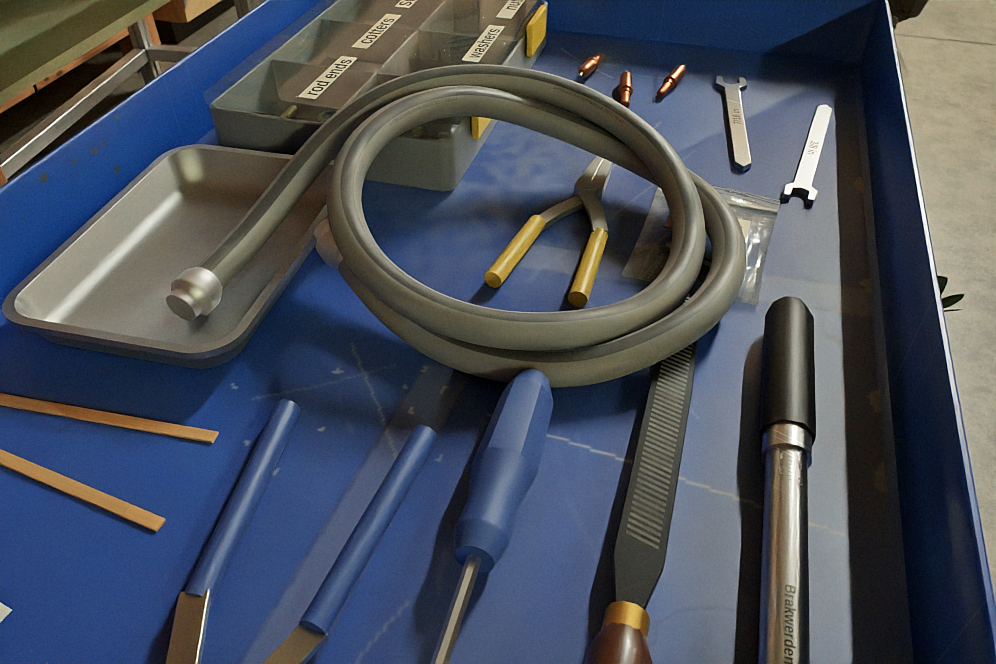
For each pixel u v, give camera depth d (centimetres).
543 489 33.7
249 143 52.7
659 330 37.4
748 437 35.8
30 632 29.1
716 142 55.7
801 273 44.6
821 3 63.1
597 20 69.0
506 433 32.8
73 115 205.4
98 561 31.3
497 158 54.2
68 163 45.2
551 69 64.7
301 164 45.6
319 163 46.1
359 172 41.9
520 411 33.8
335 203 40.0
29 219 43.3
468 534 29.4
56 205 44.9
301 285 44.1
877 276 44.2
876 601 29.9
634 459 33.6
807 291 43.5
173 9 259.5
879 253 45.4
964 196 197.1
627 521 31.1
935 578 28.0
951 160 210.0
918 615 28.8
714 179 52.1
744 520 32.5
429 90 46.7
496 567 31.0
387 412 37.0
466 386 38.3
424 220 48.7
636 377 38.7
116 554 31.5
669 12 66.9
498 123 57.9
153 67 236.8
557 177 52.4
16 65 61.5
